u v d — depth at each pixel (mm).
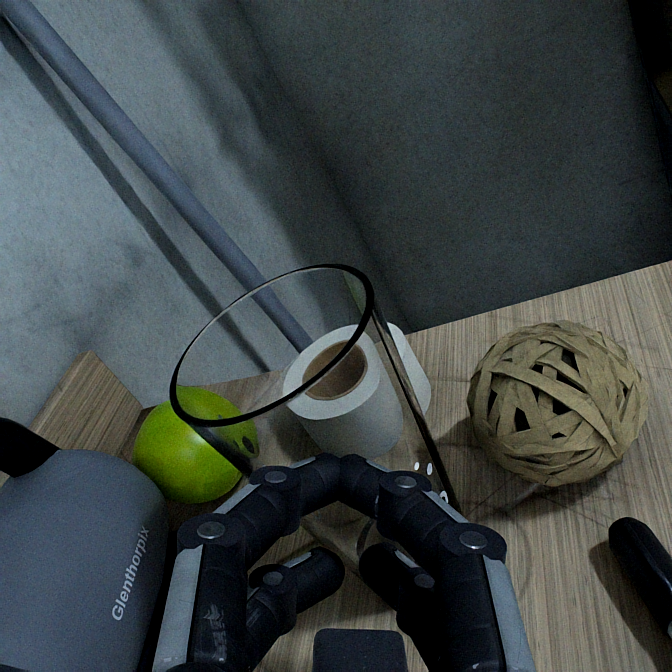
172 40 797
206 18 891
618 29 936
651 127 1016
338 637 104
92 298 570
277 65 1045
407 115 1064
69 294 547
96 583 309
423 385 399
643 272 400
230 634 141
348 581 334
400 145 1099
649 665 243
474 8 948
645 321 370
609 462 285
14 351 485
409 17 969
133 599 325
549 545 297
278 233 920
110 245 607
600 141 1042
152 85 735
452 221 1175
